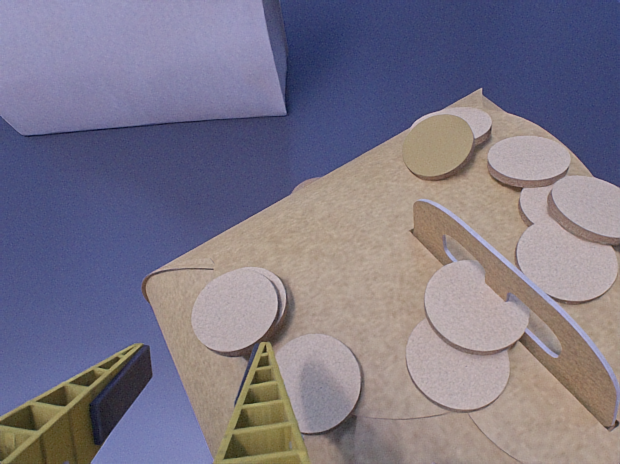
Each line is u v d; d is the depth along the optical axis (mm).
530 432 144
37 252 378
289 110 444
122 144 443
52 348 326
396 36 493
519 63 445
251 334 168
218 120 447
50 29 359
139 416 291
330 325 181
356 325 179
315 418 153
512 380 155
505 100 418
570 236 177
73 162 436
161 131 447
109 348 321
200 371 212
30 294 354
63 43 369
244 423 94
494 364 155
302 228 220
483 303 158
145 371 130
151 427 286
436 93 434
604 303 168
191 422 285
